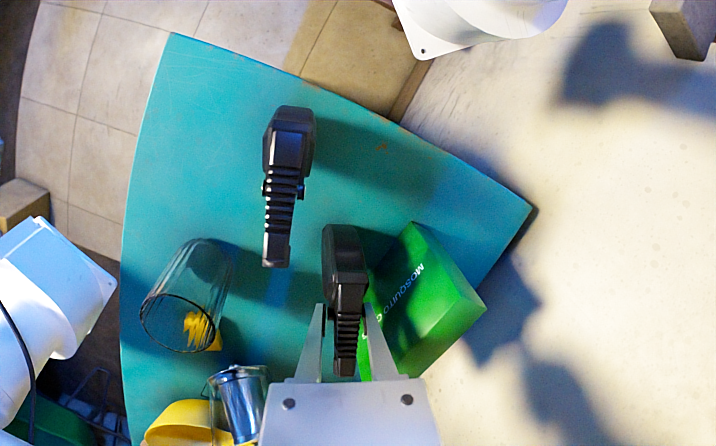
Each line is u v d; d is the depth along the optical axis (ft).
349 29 2.935
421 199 1.006
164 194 0.861
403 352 0.775
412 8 0.644
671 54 0.649
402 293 0.898
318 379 0.543
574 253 0.947
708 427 0.372
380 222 1.027
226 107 0.771
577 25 1.117
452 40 0.713
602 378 0.704
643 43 0.763
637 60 0.794
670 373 0.523
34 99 2.467
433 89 2.566
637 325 0.661
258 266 1.042
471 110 1.877
